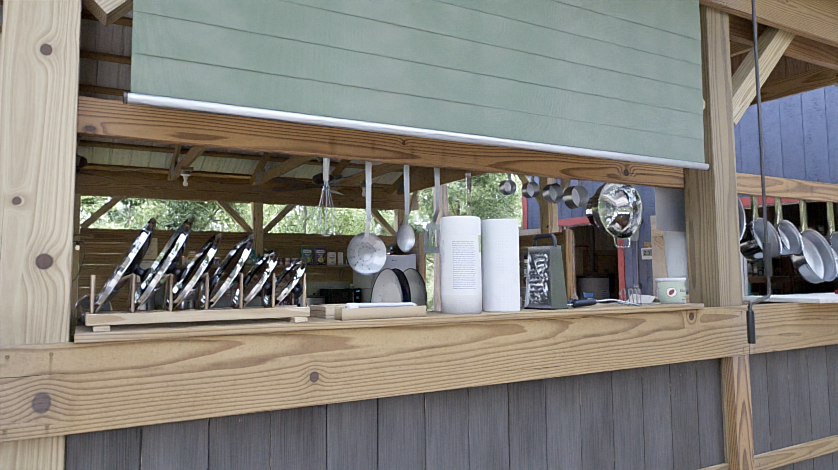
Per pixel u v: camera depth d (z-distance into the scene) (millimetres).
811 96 5538
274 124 1669
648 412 2105
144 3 1350
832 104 5380
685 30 2253
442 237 1779
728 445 2280
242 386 1403
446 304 1751
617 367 1982
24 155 1262
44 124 1283
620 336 1999
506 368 1767
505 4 1847
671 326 2121
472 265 1747
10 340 1227
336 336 1523
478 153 1995
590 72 2005
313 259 9068
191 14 1398
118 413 1277
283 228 26733
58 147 1293
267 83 1476
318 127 1731
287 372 1456
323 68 1548
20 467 1219
